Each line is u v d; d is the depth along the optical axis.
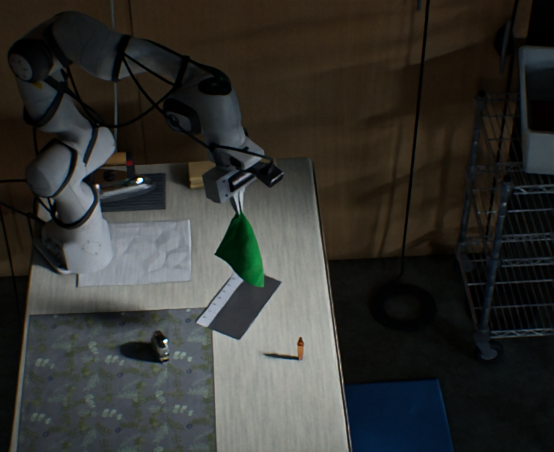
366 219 4.349
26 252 4.357
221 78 2.626
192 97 2.623
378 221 4.359
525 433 3.905
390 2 3.733
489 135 4.118
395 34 3.815
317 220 3.379
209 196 2.722
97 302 3.158
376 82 3.937
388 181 4.232
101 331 3.084
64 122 2.951
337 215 4.327
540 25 5.560
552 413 3.962
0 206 3.960
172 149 4.075
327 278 3.270
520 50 3.760
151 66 2.770
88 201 3.094
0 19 3.689
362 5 3.734
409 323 4.237
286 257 3.272
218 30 3.764
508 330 3.997
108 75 2.727
